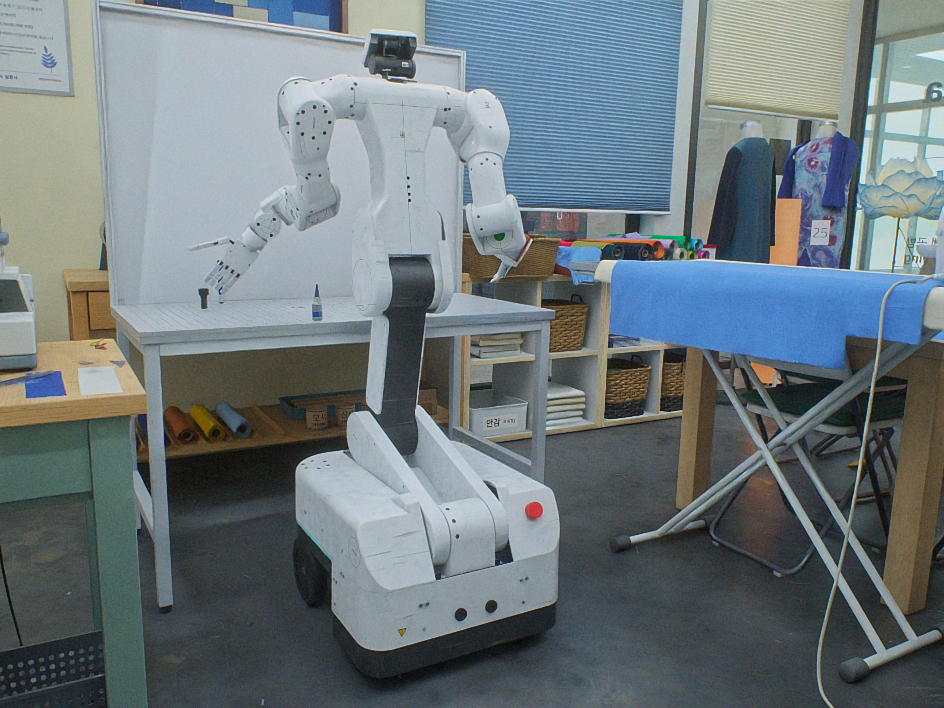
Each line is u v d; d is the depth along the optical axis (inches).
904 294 61.11
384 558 64.74
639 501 112.79
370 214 73.01
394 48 74.87
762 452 81.73
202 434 114.95
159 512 76.68
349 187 105.86
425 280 75.19
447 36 138.15
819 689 66.34
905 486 80.08
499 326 93.40
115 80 89.50
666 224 171.57
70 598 81.38
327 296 106.88
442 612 67.03
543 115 150.36
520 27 144.72
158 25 90.79
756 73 175.27
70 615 77.96
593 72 154.12
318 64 100.95
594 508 109.70
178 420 113.29
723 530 102.73
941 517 108.83
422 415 82.11
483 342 136.84
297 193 78.12
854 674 68.30
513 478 76.56
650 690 67.34
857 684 68.81
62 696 52.46
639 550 95.98
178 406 127.60
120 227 92.34
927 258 114.82
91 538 66.92
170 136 93.44
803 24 179.68
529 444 140.31
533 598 71.92
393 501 69.62
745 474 88.85
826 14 183.02
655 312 84.73
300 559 81.66
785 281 70.42
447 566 67.96
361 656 65.87
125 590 50.19
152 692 65.72
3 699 50.52
